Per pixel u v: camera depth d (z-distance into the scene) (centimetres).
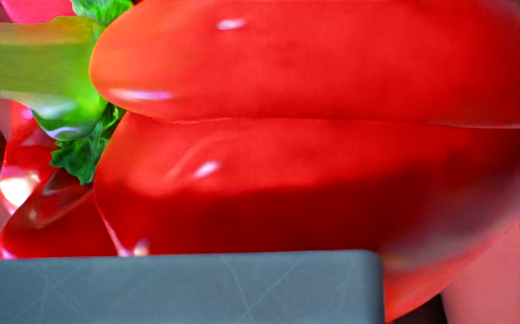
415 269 12.5
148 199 10.8
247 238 10.8
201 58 10.5
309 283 7.5
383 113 11.2
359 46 10.7
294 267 7.6
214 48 10.4
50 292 7.7
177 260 7.8
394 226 11.6
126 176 11.3
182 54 10.6
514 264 81.8
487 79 11.8
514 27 12.2
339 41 10.6
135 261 7.8
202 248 10.8
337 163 11.0
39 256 13.0
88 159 14.1
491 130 12.4
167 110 11.2
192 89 10.7
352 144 11.1
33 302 7.7
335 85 10.8
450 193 12.0
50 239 12.9
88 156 14.1
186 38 10.5
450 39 11.3
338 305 7.4
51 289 7.8
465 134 12.1
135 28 10.9
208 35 10.5
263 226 10.8
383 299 7.5
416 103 11.3
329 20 10.6
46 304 7.7
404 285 12.9
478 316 90.2
